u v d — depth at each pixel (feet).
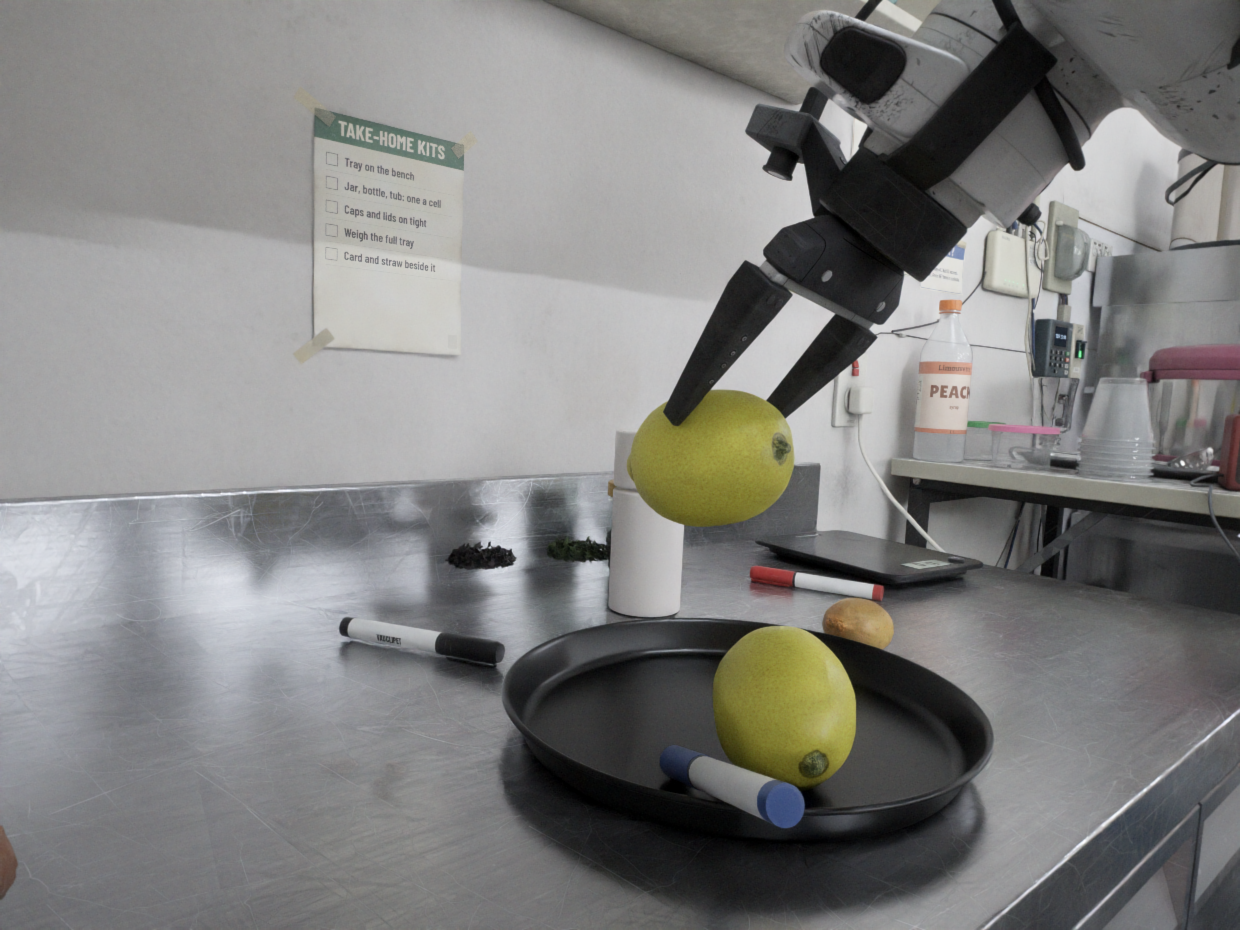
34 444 1.973
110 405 2.067
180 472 2.187
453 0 2.548
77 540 1.941
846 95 1.069
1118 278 5.794
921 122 1.051
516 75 2.720
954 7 1.054
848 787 1.335
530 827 1.178
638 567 2.251
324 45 2.312
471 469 2.766
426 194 2.549
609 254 3.053
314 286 2.356
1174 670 2.011
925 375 4.216
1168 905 1.626
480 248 2.700
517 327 2.825
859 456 4.264
